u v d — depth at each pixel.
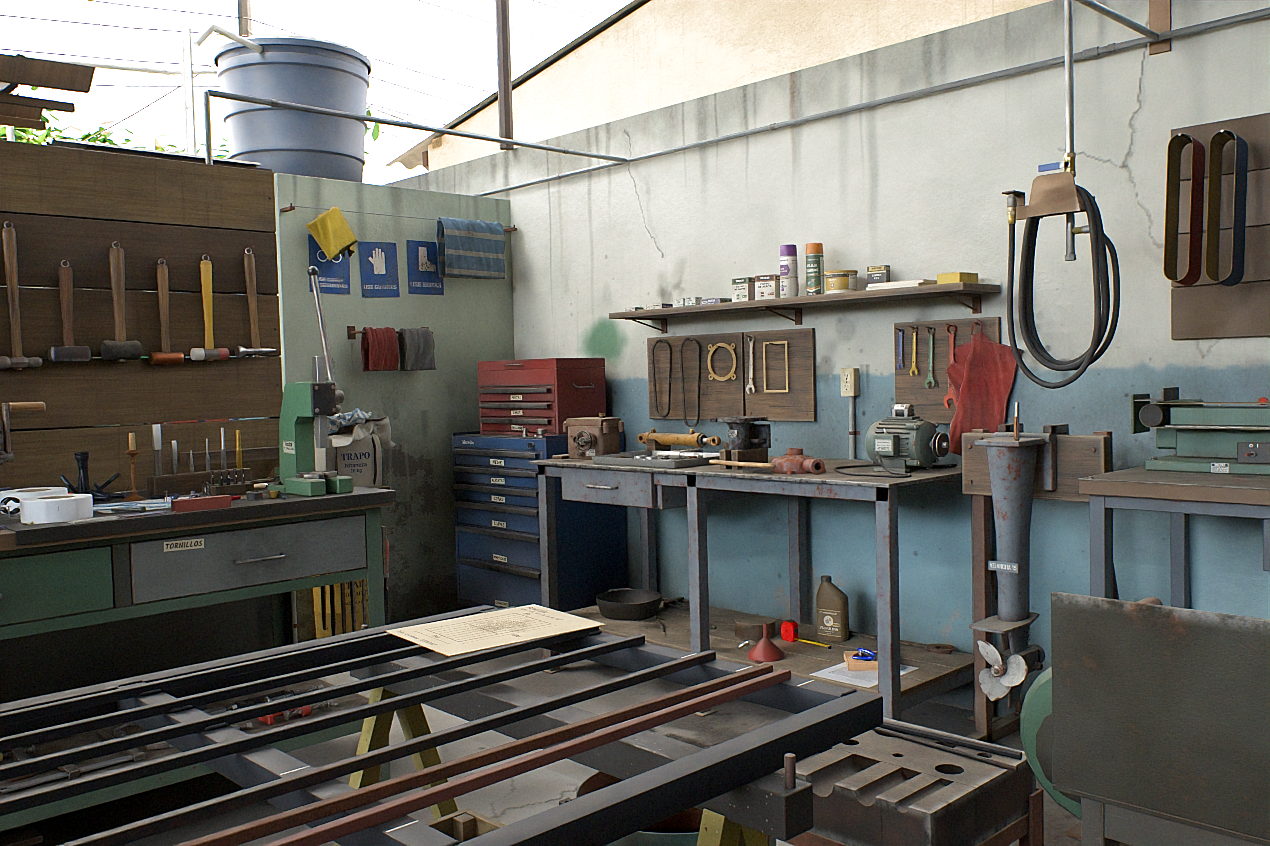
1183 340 3.200
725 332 4.486
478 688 1.565
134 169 3.250
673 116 4.636
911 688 3.302
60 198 3.110
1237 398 3.103
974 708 3.653
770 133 4.265
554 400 4.745
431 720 3.805
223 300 3.445
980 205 3.641
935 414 3.779
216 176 3.423
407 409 5.080
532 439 4.679
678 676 1.559
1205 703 1.024
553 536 4.376
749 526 4.445
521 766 1.117
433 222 5.164
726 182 4.441
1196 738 1.032
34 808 2.499
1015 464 3.057
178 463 3.354
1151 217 3.247
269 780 1.150
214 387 3.429
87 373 3.167
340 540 3.027
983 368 3.611
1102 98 3.333
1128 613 1.072
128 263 3.242
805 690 1.394
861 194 3.977
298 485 3.038
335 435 4.521
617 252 4.929
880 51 3.889
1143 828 1.082
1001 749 1.697
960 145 3.683
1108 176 3.332
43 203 3.079
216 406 3.435
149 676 1.534
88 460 3.173
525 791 3.130
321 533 2.987
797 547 4.159
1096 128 3.351
